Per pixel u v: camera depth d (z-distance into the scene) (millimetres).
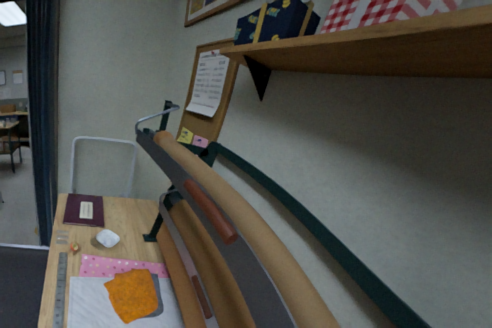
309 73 128
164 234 552
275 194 269
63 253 707
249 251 115
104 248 736
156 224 725
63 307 542
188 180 194
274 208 287
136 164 1169
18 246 1896
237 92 346
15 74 3634
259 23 140
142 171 1200
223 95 400
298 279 89
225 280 294
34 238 1997
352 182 103
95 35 654
